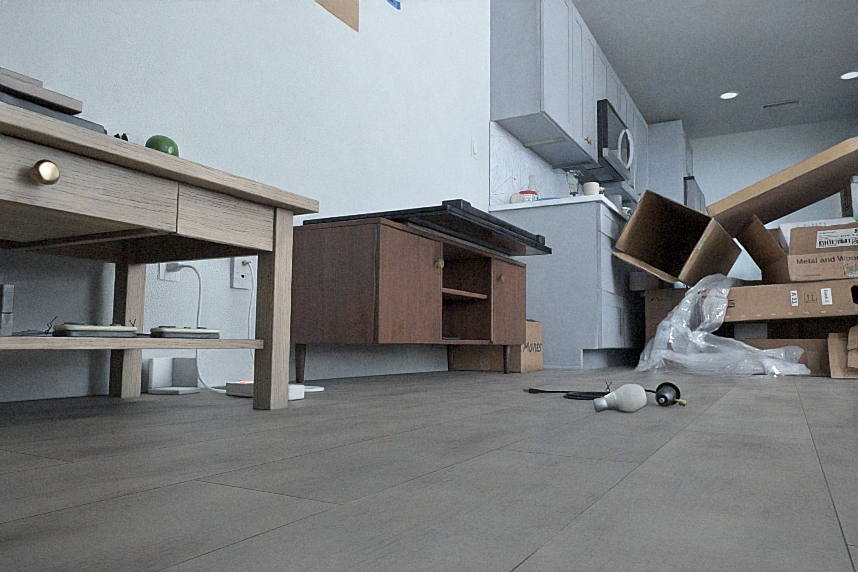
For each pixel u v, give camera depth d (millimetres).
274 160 2077
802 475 665
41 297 1409
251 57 2000
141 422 1031
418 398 1525
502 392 1737
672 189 6142
